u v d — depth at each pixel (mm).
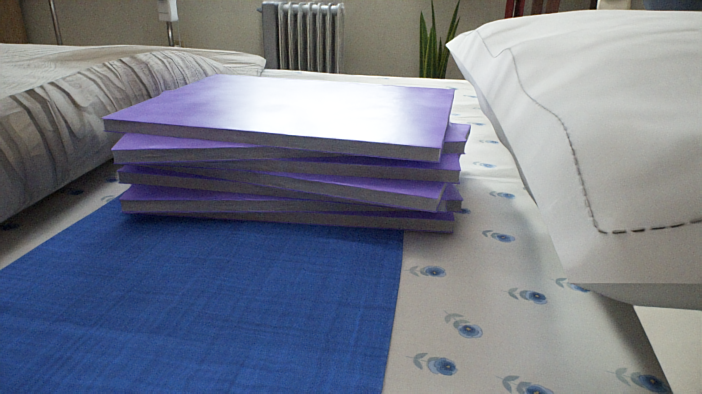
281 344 240
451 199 348
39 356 230
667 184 207
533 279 296
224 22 2624
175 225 348
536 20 542
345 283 287
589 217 203
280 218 353
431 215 345
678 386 133
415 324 257
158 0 2220
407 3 2435
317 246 325
